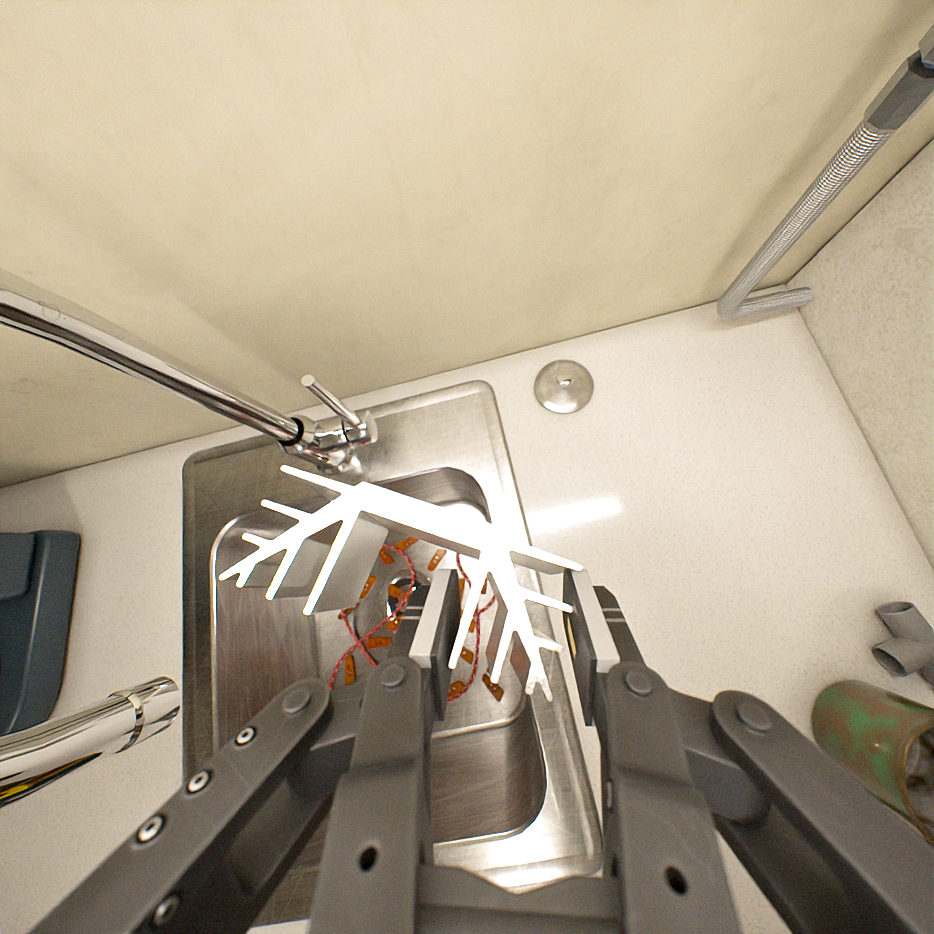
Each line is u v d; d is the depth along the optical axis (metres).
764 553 0.336
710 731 0.066
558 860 0.300
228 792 0.056
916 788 0.274
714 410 0.372
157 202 0.191
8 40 0.130
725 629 0.326
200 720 0.364
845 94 0.213
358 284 0.272
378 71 0.160
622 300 0.363
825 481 0.344
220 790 0.056
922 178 0.264
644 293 0.360
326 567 0.100
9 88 0.141
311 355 0.342
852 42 0.188
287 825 0.067
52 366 0.286
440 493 0.496
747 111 0.210
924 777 0.276
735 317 0.341
